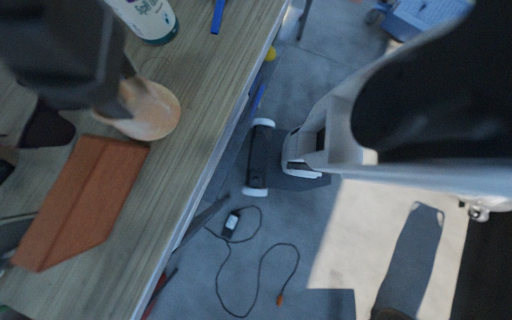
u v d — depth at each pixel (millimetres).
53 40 86
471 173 102
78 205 177
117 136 259
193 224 515
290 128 1153
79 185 173
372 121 150
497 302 984
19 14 77
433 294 988
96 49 115
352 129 188
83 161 177
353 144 249
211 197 869
